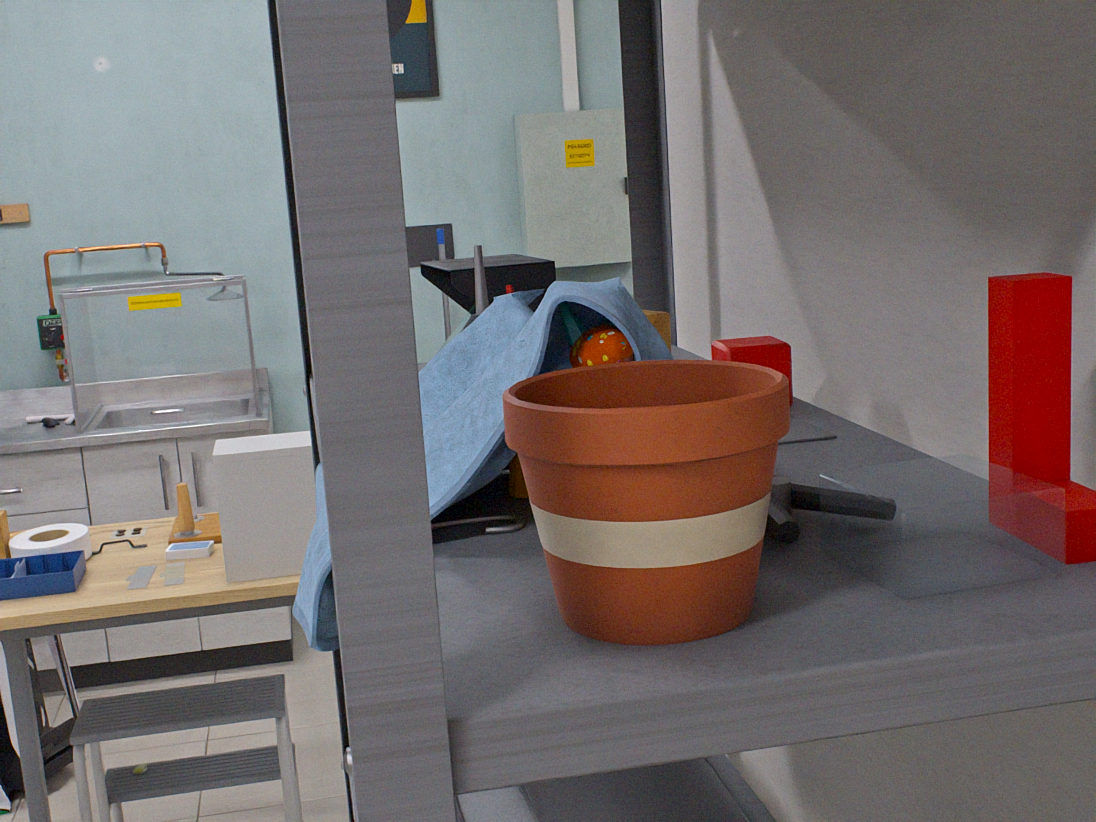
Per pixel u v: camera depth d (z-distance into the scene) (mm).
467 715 485
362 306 446
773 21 1133
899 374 963
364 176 438
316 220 438
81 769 2635
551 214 4534
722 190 1308
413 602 467
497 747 487
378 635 466
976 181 829
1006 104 787
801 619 559
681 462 510
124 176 4356
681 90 1406
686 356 1281
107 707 2762
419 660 471
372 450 455
